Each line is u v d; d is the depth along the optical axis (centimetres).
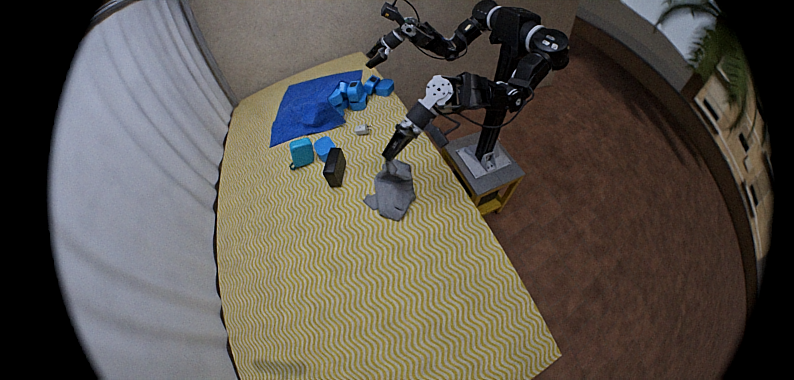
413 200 63.4
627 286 109.5
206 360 30.2
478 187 106.1
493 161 109.4
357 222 61.7
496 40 64.4
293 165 73.8
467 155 115.2
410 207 63.4
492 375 39.3
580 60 292.1
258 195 68.0
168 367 16.8
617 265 119.6
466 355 42.7
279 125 84.6
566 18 149.6
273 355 42.1
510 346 42.7
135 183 27.4
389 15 54.4
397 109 85.7
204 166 65.1
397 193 63.7
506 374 39.0
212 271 51.6
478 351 43.0
